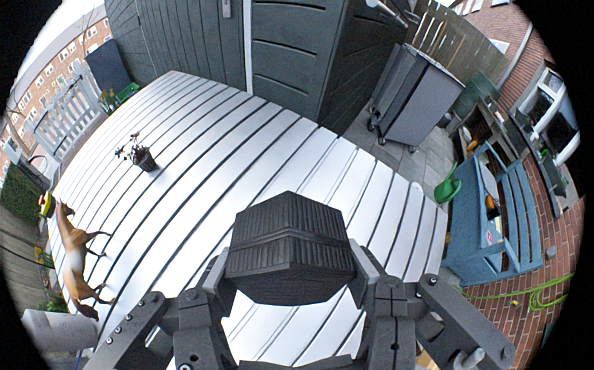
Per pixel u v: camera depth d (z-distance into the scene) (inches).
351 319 9.21
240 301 9.30
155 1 11.63
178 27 17.25
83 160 12.19
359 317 9.52
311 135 16.38
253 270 2.51
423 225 12.72
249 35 15.18
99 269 7.89
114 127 14.93
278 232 2.73
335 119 30.88
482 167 34.10
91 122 52.84
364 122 59.97
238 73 21.33
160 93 18.13
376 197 13.47
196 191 12.74
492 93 33.15
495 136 28.77
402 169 51.66
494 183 31.85
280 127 15.84
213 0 11.32
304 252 2.52
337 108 27.06
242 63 19.36
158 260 9.60
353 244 3.42
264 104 17.60
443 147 63.04
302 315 9.25
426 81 29.78
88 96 40.69
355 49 16.21
